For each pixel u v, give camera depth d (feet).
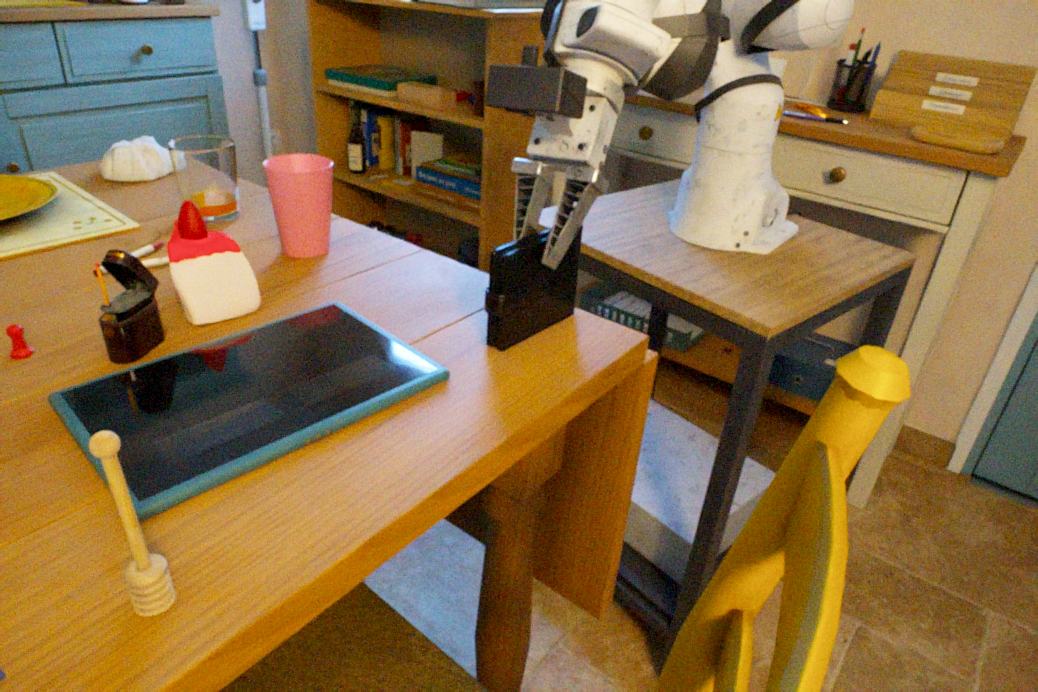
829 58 5.157
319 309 2.066
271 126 9.535
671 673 1.425
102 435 0.979
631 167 6.533
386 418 1.661
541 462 2.195
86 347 1.856
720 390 6.525
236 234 2.638
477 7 5.736
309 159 2.488
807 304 2.824
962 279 5.125
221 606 1.161
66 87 6.185
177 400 1.616
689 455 4.298
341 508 1.385
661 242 3.355
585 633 4.059
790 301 2.839
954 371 5.387
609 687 3.759
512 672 2.699
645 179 6.486
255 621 1.142
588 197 1.919
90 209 2.737
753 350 2.708
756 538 1.174
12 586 1.164
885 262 3.315
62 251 2.401
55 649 1.067
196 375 1.713
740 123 3.075
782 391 5.341
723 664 1.244
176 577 1.207
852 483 5.128
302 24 8.714
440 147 7.377
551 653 3.930
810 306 2.809
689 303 2.898
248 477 1.447
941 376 5.461
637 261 3.118
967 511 5.212
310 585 1.222
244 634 1.128
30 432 1.527
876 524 5.028
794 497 1.097
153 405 1.592
